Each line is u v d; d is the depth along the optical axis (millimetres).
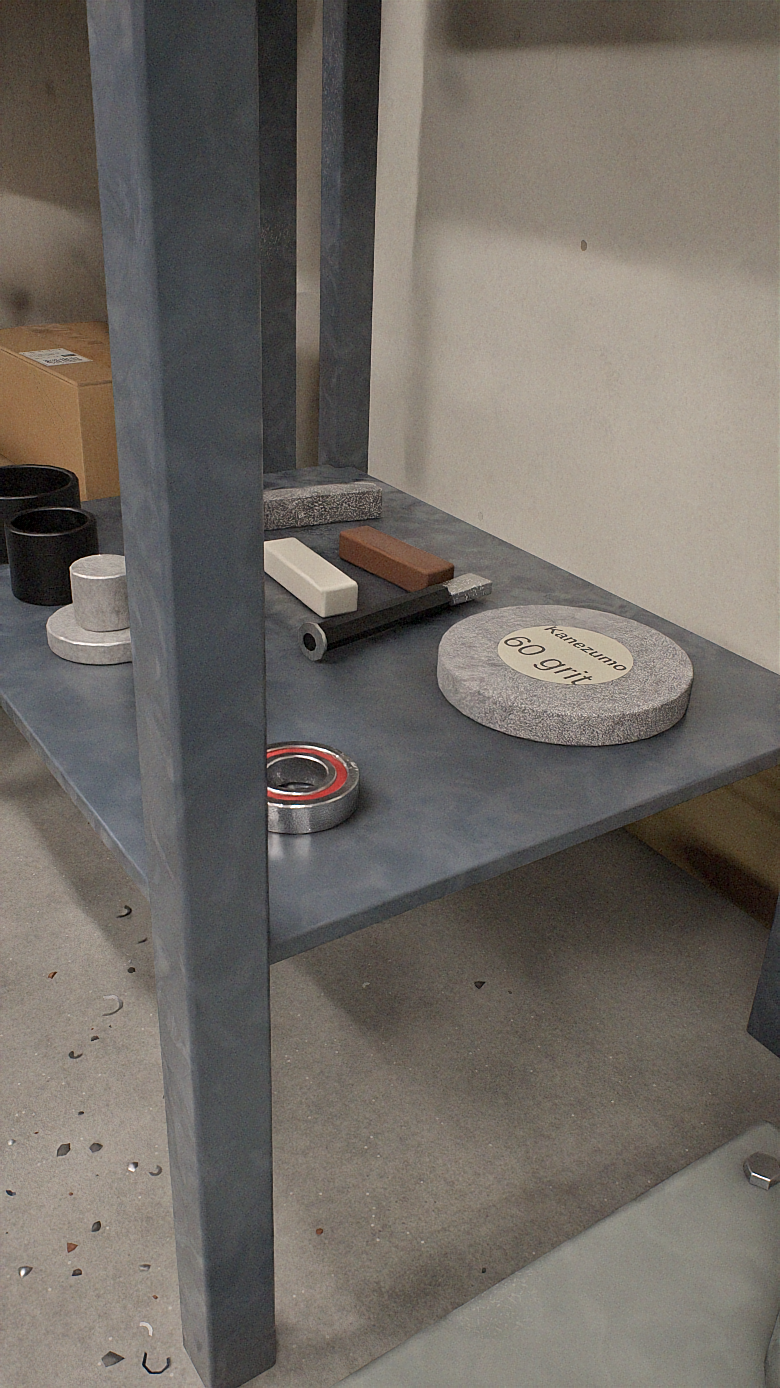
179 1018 452
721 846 910
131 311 332
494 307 985
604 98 831
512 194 934
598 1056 768
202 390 339
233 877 423
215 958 435
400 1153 692
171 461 342
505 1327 548
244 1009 455
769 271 750
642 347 856
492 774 599
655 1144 704
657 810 591
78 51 1587
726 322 788
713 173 769
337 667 704
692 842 936
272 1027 781
